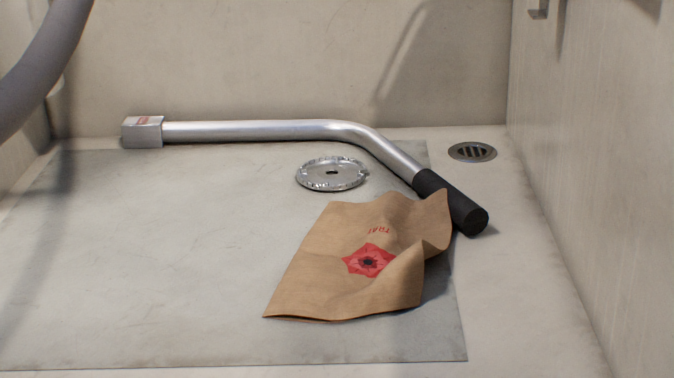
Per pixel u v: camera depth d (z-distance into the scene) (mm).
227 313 843
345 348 784
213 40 1205
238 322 828
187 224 1015
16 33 1055
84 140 1272
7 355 795
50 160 1206
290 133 1219
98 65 1226
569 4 853
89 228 1016
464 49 1206
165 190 1102
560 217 918
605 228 746
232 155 1196
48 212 1059
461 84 1232
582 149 817
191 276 908
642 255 647
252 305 854
